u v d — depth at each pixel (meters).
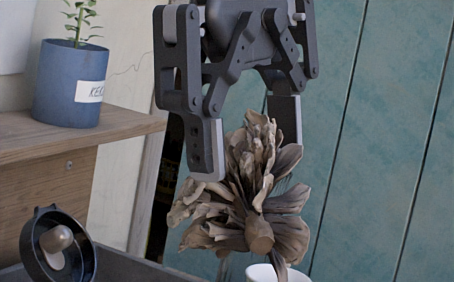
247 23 0.497
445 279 1.278
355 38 1.337
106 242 1.480
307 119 1.393
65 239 0.709
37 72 1.088
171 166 3.866
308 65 0.572
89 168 1.301
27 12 1.101
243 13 0.503
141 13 1.393
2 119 1.053
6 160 0.916
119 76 1.380
